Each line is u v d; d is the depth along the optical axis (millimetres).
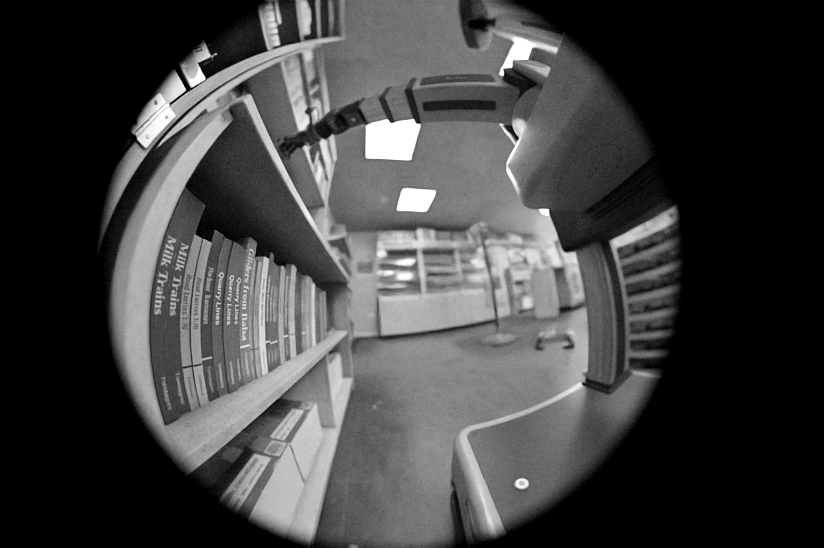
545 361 750
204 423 53
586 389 160
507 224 3676
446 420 513
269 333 270
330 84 858
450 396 718
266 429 207
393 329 2877
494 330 2235
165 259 71
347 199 2610
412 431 472
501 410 472
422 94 218
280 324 318
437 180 2278
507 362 972
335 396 639
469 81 168
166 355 54
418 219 3442
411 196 2665
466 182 2292
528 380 626
